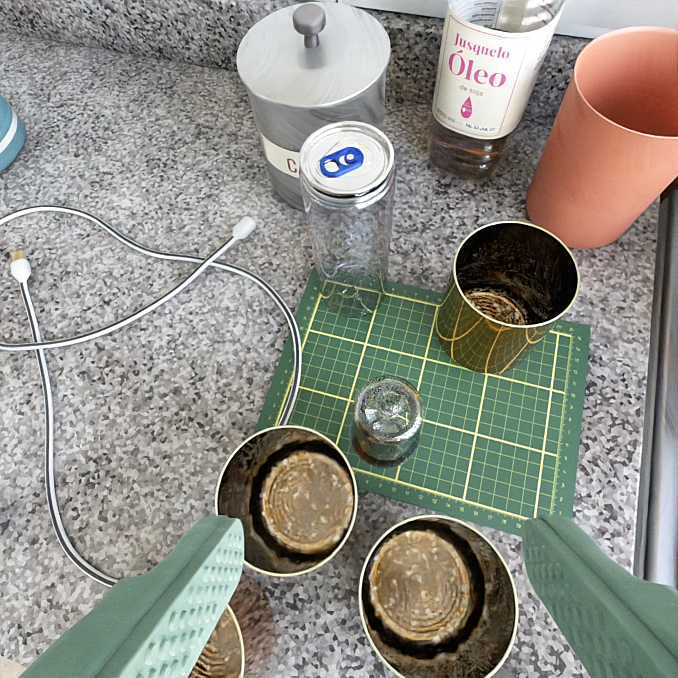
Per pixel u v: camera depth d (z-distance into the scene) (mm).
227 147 499
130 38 546
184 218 465
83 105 539
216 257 435
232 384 393
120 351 412
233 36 502
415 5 430
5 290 445
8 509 364
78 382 403
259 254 442
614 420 362
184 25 508
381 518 345
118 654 69
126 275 443
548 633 310
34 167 506
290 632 320
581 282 410
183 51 540
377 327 402
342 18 367
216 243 451
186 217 465
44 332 424
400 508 347
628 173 329
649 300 399
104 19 534
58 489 368
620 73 366
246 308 421
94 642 71
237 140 502
